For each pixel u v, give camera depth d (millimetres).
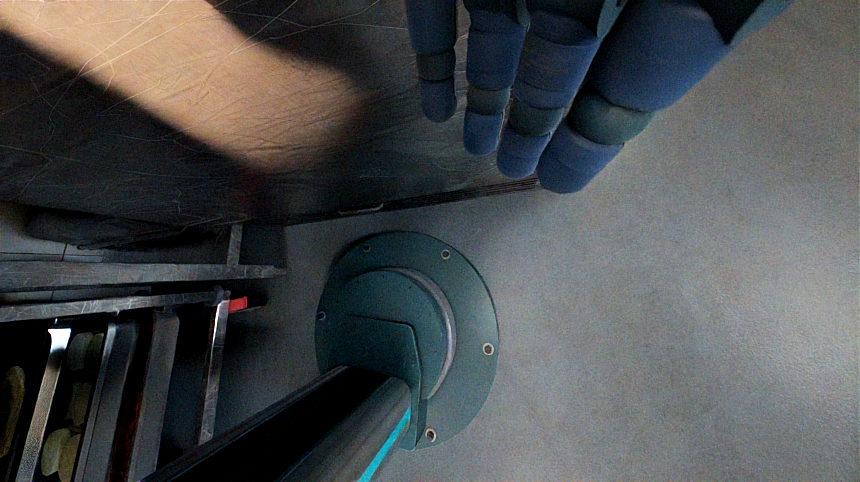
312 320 763
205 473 255
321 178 316
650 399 488
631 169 578
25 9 112
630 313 525
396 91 175
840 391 417
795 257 465
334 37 133
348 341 543
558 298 571
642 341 510
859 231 447
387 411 399
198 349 885
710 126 548
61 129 193
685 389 476
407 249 662
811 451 414
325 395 413
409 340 502
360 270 694
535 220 621
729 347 468
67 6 111
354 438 326
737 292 480
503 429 553
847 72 495
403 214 739
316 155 257
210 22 122
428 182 353
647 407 487
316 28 128
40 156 228
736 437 443
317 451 294
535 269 599
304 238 837
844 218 456
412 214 730
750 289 476
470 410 540
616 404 502
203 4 114
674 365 487
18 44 127
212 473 255
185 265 562
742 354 461
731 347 468
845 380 418
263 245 889
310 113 192
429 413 564
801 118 503
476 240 657
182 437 827
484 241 650
